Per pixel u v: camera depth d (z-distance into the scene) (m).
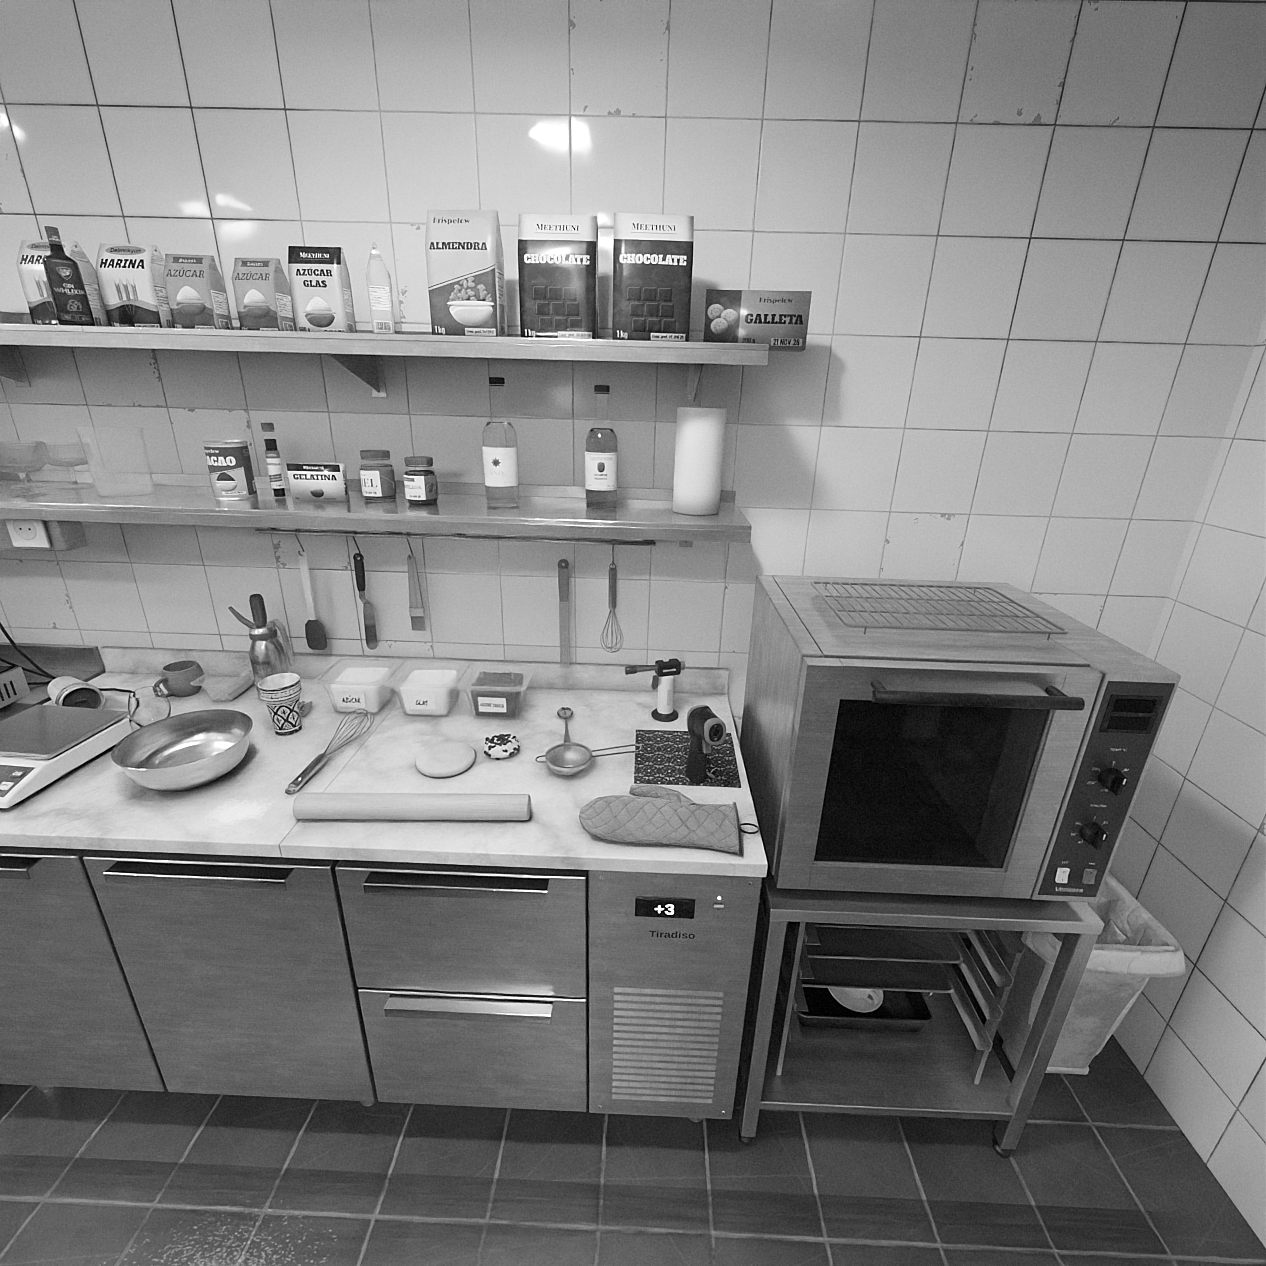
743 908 1.180
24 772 1.230
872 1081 1.487
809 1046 1.563
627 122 1.308
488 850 1.133
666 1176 1.425
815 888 1.231
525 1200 1.375
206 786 1.291
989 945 1.434
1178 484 1.539
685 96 1.290
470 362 1.484
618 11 1.244
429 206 1.372
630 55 1.268
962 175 1.325
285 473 1.591
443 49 1.273
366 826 1.186
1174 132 1.288
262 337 1.200
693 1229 1.336
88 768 1.339
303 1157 1.442
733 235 1.376
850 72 1.268
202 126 1.332
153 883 1.154
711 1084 1.359
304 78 1.297
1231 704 1.451
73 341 1.211
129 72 1.302
